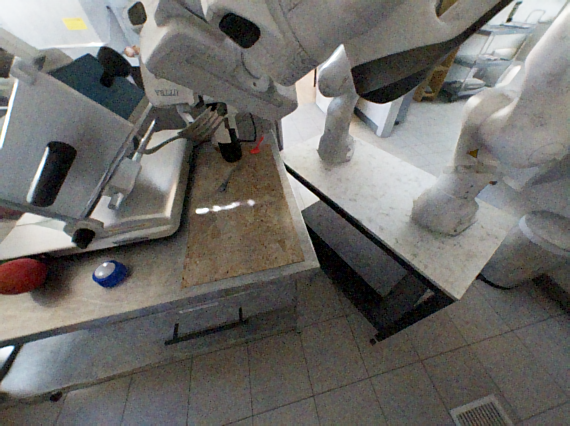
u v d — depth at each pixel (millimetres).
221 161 724
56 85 256
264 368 1041
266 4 167
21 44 222
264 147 783
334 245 1157
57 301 407
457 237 656
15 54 220
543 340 1105
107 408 950
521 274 1149
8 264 385
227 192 614
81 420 925
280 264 452
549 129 366
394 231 676
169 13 171
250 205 575
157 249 486
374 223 699
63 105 272
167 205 472
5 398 786
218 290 419
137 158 513
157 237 480
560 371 1016
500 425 892
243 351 1092
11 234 460
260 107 307
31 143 295
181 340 474
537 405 936
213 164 712
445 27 217
